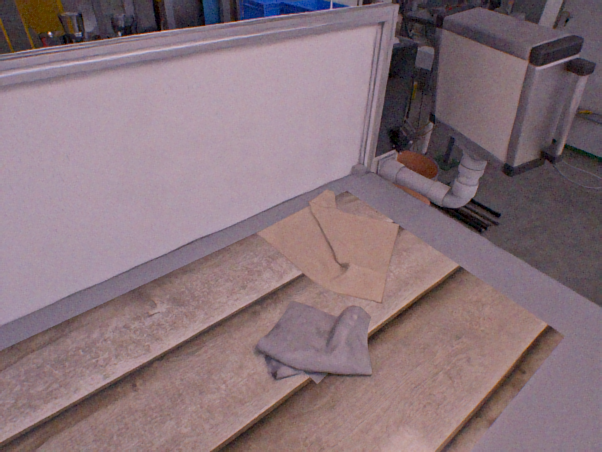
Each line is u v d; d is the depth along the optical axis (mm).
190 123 967
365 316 931
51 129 775
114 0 8876
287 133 1194
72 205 880
